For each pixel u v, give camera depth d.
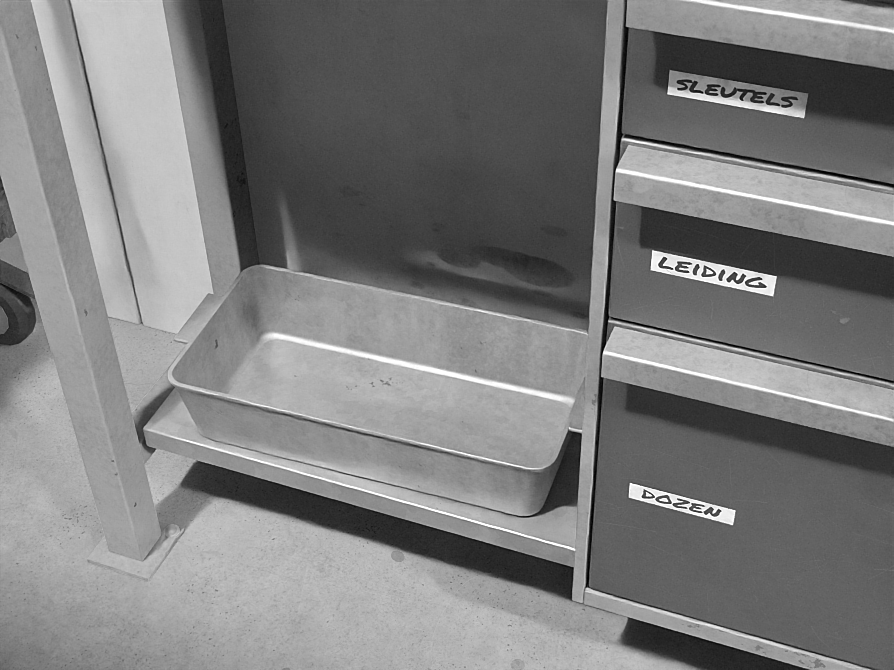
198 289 1.727
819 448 1.030
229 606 1.454
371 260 1.580
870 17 0.781
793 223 0.875
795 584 1.135
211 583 1.478
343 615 1.441
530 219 1.453
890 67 0.783
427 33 1.353
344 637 1.419
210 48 1.382
